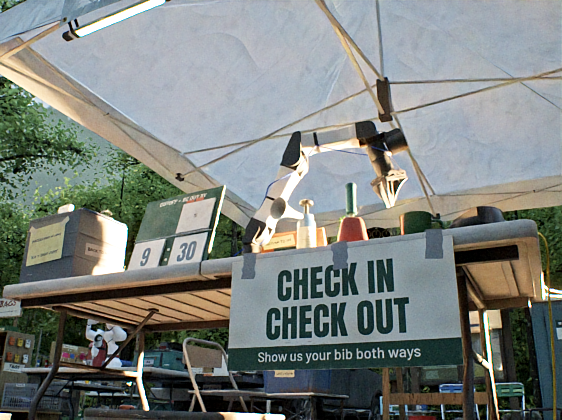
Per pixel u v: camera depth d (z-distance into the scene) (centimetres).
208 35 315.2
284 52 349.9
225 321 227.9
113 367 514.8
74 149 1317.8
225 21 313.9
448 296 123.1
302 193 476.4
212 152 397.5
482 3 300.3
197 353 346.9
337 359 130.2
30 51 270.3
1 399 629.5
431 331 122.3
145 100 334.5
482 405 2605.8
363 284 133.6
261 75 355.8
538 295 174.3
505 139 391.3
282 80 367.9
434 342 121.1
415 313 125.3
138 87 324.1
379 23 337.1
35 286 190.0
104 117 323.0
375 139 167.9
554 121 373.4
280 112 392.4
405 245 132.0
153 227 197.0
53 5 230.6
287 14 330.4
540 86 352.2
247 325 144.8
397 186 163.7
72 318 4708.9
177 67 323.0
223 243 2436.3
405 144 163.0
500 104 374.7
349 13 353.1
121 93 323.9
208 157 401.4
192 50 317.7
